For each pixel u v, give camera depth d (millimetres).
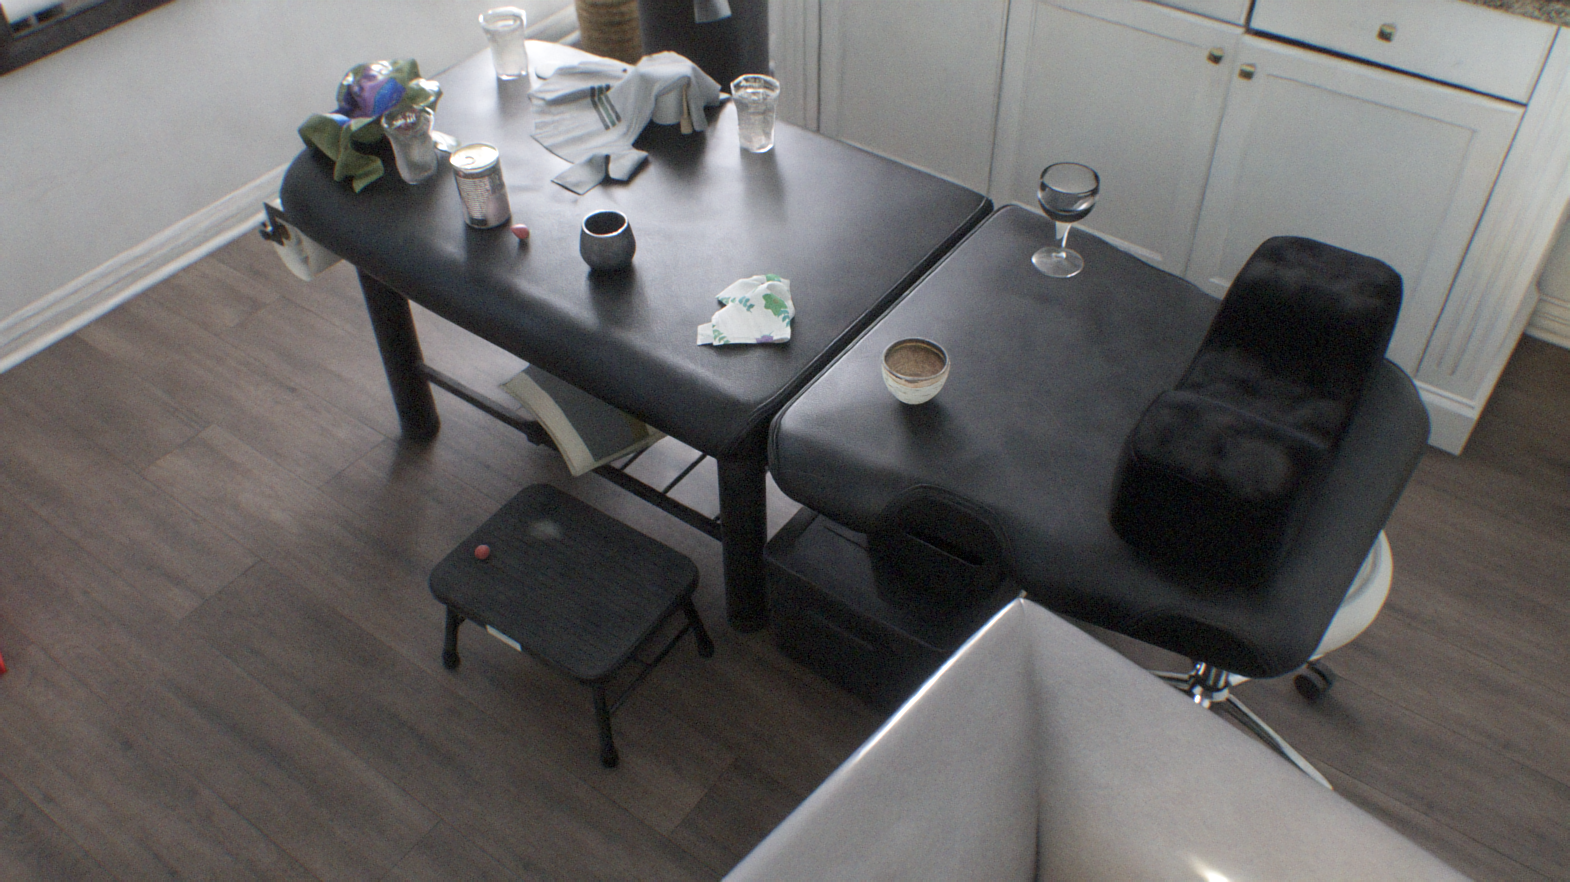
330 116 2215
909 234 2088
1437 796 2117
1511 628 2356
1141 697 1393
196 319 3037
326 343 2969
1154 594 1580
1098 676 1416
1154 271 2019
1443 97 2302
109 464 2699
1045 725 1427
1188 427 1544
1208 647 1572
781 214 2119
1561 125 2223
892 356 1798
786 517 2570
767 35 3533
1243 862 1300
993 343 1882
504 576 2172
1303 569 1594
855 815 1302
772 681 2293
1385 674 2288
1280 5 2387
